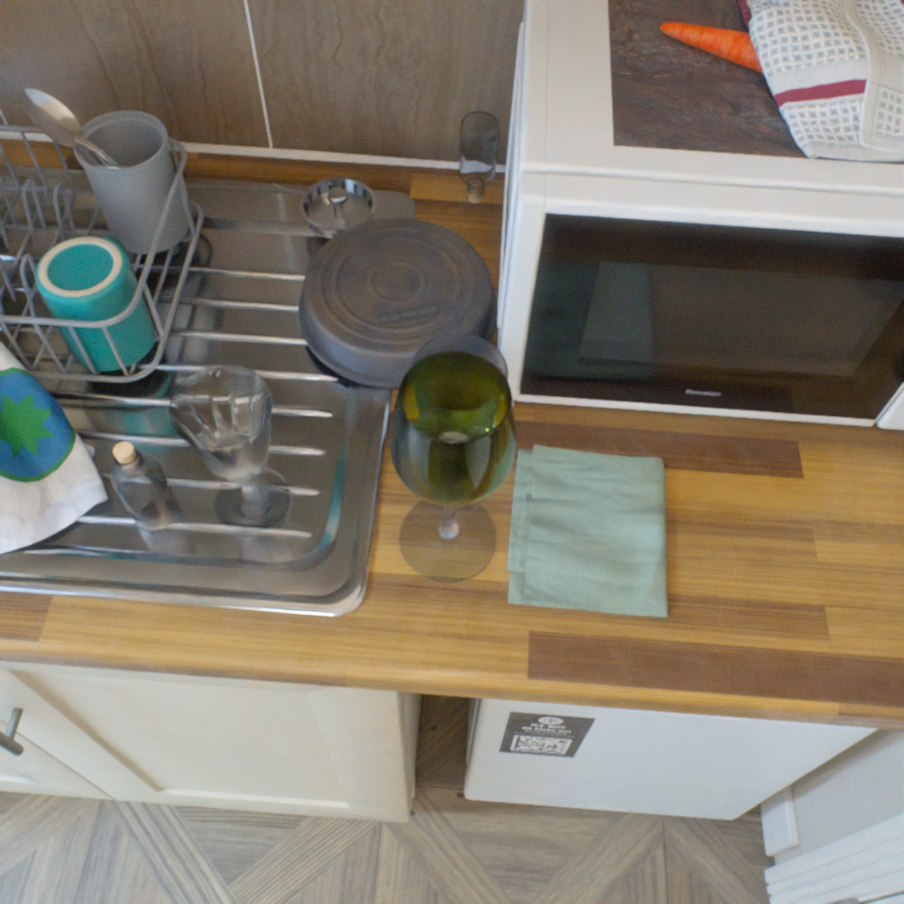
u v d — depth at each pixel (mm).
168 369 863
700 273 686
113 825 1477
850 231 630
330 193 936
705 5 750
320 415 838
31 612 726
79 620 723
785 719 724
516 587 747
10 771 1268
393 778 1101
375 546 765
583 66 703
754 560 767
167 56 931
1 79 969
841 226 626
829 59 653
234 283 924
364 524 771
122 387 851
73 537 767
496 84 932
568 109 675
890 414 806
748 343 751
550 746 1158
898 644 730
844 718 711
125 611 728
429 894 1435
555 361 776
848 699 705
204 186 989
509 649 720
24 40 927
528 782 1344
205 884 1434
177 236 907
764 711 711
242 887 1434
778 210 625
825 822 1292
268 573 747
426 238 900
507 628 729
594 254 665
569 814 1505
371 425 827
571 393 813
